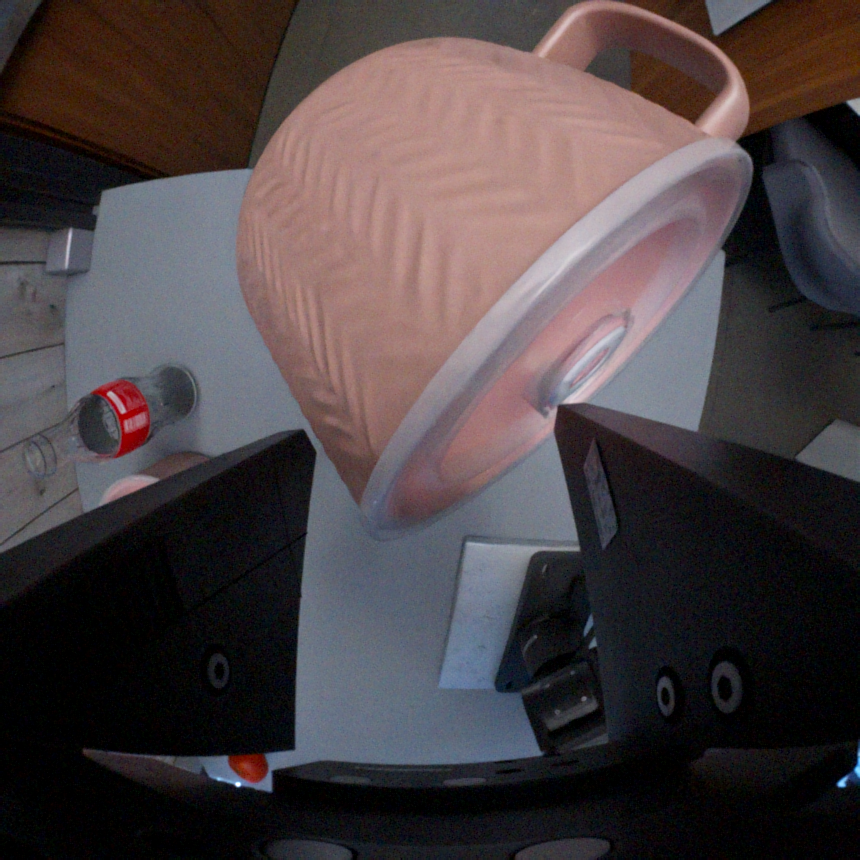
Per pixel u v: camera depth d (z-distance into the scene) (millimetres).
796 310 1055
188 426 323
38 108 196
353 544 360
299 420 326
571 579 356
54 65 174
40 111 202
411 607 382
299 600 82
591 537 75
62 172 290
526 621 366
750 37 331
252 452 74
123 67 302
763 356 1099
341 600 377
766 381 1125
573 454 86
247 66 659
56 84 200
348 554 363
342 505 349
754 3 238
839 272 455
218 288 292
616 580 61
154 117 441
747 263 1010
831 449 1081
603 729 219
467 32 792
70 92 233
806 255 547
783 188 545
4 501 216
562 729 242
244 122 765
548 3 748
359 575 369
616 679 59
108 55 256
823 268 497
